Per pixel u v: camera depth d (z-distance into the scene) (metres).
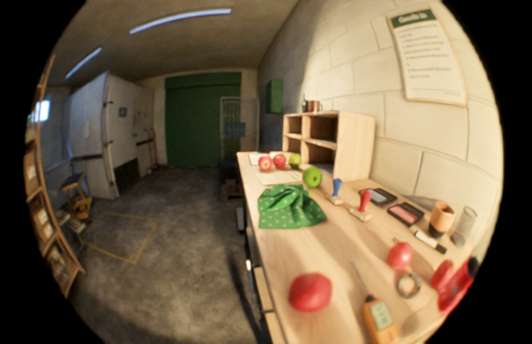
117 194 1.918
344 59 0.736
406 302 0.079
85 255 0.529
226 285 0.929
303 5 0.984
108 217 1.340
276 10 1.275
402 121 0.448
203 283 0.910
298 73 1.428
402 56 0.333
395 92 0.454
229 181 2.443
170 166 3.906
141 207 1.829
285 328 0.113
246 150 4.334
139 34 1.141
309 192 0.538
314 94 1.180
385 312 0.079
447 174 0.235
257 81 3.887
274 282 0.198
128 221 1.430
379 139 0.602
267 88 2.153
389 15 0.270
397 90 0.439
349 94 0.772
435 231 0.172
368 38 0.488
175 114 3.649
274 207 0.410
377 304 0.100
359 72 0.647
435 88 0.230
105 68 1.513
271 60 2.399
